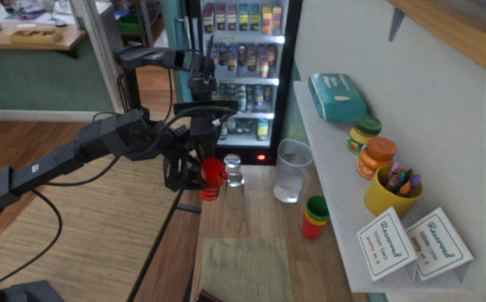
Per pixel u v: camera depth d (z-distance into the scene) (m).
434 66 0.466
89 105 2.583
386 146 0.493
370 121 0.549
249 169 1.065
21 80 2.404
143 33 3.812
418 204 0.484
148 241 0.834
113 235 0.846
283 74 1.679
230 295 0.724
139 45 0.852
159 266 1.667
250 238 0.847
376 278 0.377
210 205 0.935
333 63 0.951
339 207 0.475
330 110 0.631
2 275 0.749
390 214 0.385
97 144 0.456
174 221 1.901
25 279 0.743
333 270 0.781
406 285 0.380
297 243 0.840
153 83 3.297
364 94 0.717
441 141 0.447
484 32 0.191
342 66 0.870
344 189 0.505
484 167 0.369
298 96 0.743
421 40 0.500
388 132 0.602
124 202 0.938
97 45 2.178
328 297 0.727
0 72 2.352
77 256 0.794
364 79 0.719
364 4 0.727
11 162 2.275
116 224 0.875
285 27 1.493
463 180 0.403
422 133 0.493
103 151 0.467
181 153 0.531
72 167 0.449
